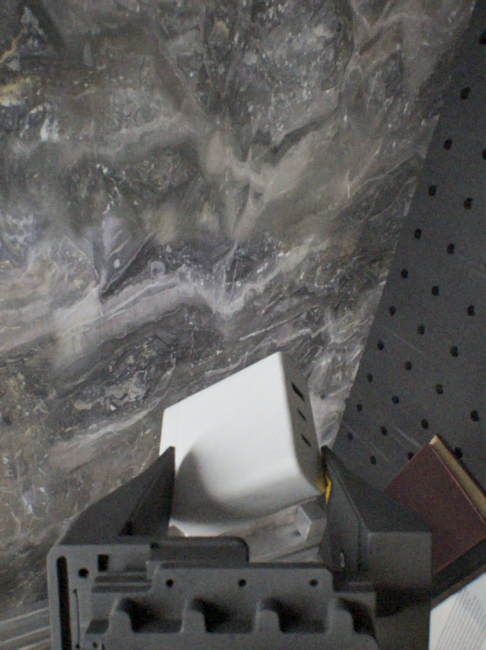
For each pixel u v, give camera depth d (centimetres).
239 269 54.2
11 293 44.3
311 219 55.5
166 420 26.8
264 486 20.9
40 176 41.0
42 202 42.0
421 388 61.7
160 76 41.6
